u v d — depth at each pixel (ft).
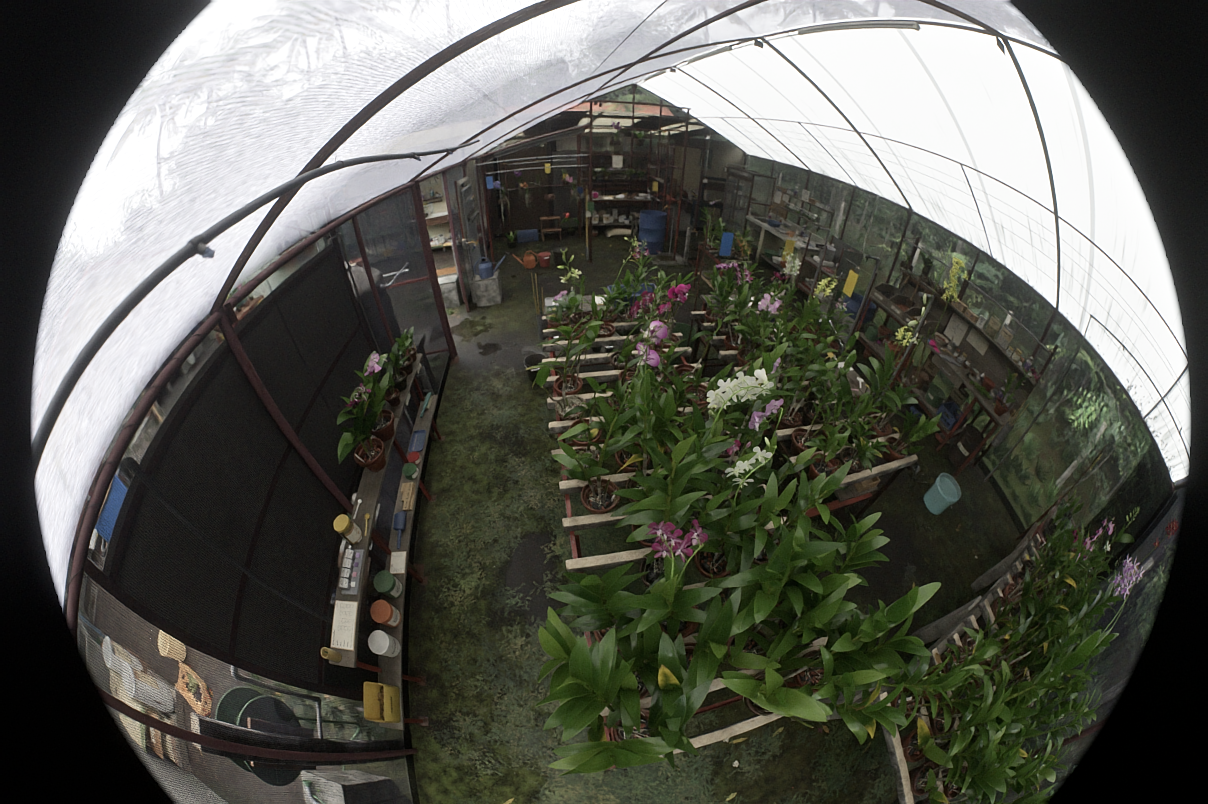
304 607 3.018
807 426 6.365
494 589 6.540
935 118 3.717
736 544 3.753
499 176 18.835
